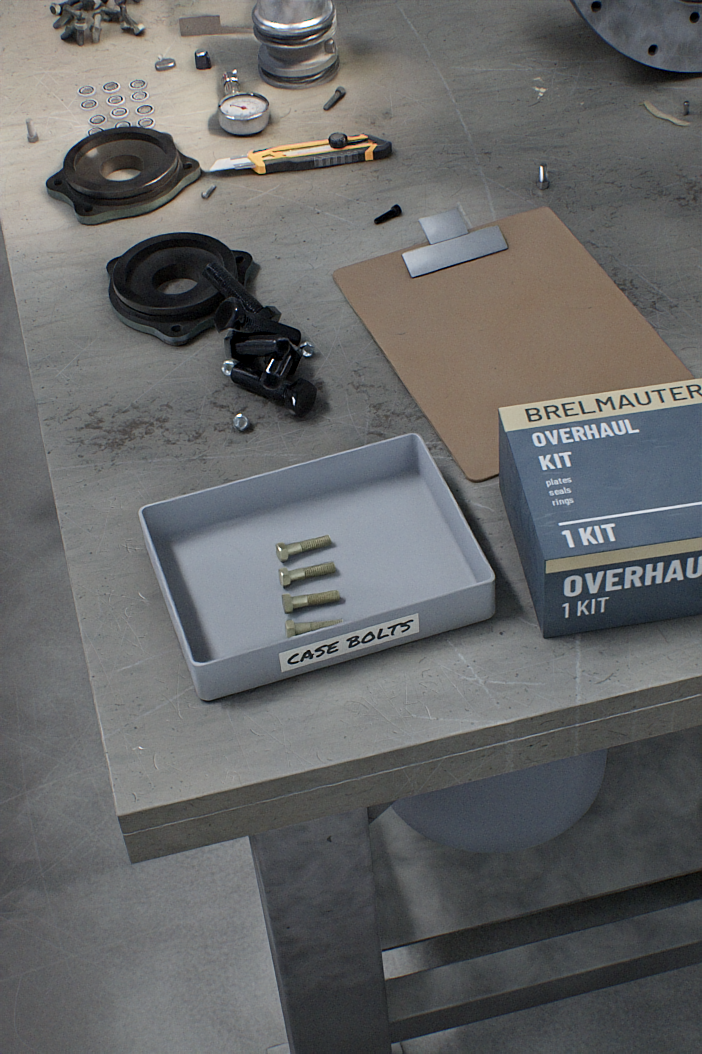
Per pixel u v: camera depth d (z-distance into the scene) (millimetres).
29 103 1936
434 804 1913
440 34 1974
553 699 1320
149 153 1819
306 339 1626
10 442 2779
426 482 1476
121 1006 2085
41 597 2546
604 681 1328
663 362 1564
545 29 1966
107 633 1396
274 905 1590
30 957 2139
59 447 1549
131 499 1498
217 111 1898
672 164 1774
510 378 1564
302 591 1408
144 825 1291
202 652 1372
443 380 1569
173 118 1895
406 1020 1839
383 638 1351
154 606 1412
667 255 1674
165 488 1504
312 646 1331
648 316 1614
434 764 1324
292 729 1318
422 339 1609
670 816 1976
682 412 1393
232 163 1809
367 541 1441
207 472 1514
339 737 1310
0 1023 2080
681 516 1315
